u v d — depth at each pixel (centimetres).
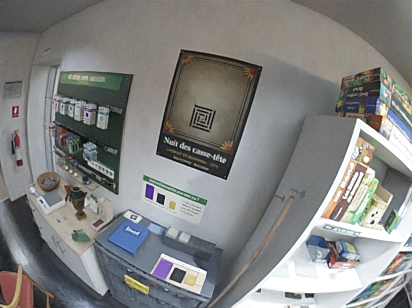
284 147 72.3
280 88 65.8
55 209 90.2
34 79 125.8
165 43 72.7
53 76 156.6
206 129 79.7
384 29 20.5
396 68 34.8
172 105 80.8
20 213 121.8
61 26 86.3
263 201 81.8
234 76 69.7
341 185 34.8
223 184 85.0
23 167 149.8
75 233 78.4
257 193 81.6
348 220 36.8
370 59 43.8
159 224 102.9
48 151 193.1
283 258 41.4
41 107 158.3
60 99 92.4
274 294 77.8
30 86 123.7
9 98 95.3
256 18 58.2
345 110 43.9
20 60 87.9
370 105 29.1
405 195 30.8
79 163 108.2
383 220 42.4
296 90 63.9
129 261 68.6
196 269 75.2
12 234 86.2
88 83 89.1
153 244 85.4
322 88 59.7
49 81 153.3
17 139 124.3
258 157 76.9
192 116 79.8
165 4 65.4
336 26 45.8
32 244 100.6
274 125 71.1
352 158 32.2
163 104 82.0
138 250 77.6
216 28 64.7
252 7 56.5
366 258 47.7
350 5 25.9
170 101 80.5
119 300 99.8
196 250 82.7
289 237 44.5
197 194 90.5
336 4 32.0
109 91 86.7
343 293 48.0
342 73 53.7
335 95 58.4
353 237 68.4
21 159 138.4
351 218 36.5
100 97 89.6
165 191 95.0
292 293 75.9
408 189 29.5
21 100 119.1
